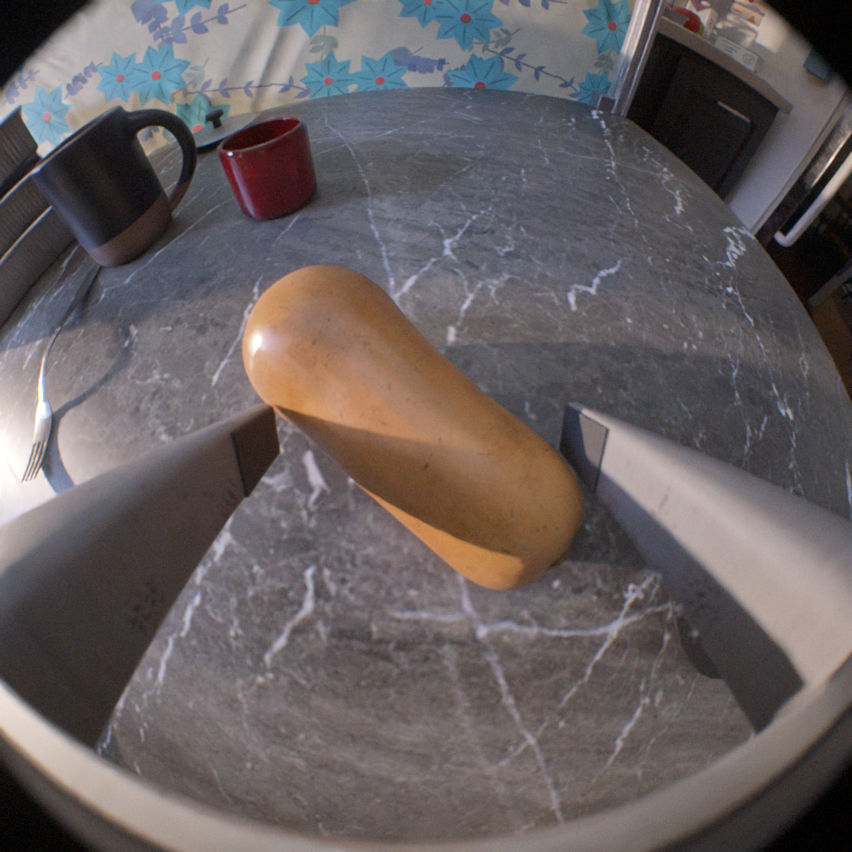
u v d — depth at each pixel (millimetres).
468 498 85
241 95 267
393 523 126
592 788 82
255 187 162
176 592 50
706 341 166
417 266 173
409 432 88
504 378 150
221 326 158
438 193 202
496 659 108
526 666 107
